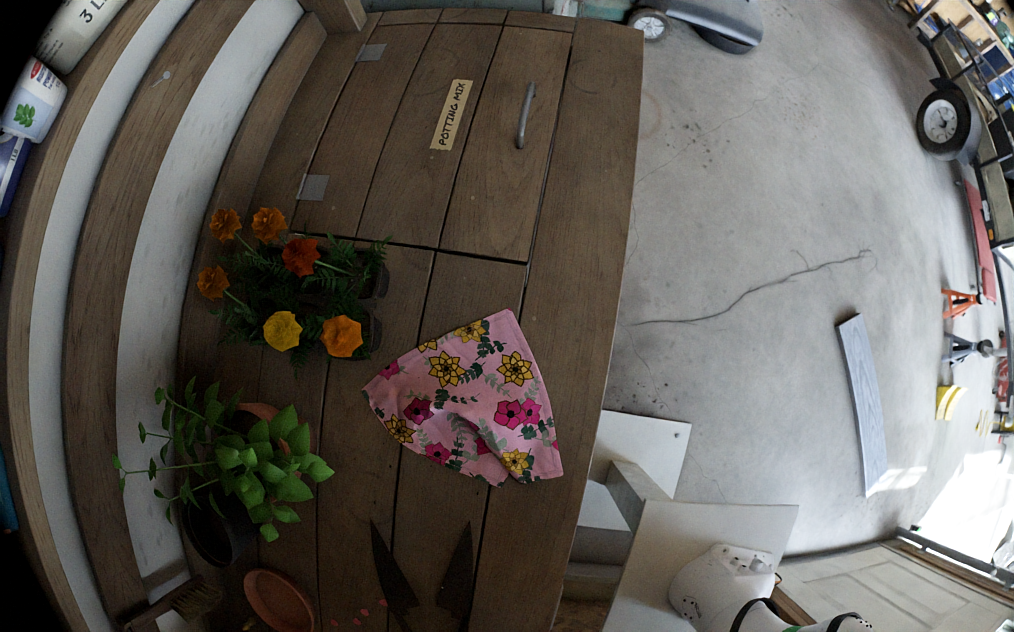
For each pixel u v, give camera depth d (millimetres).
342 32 486
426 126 469
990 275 1250
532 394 436
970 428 1285
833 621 243
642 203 1369
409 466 430
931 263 1372
